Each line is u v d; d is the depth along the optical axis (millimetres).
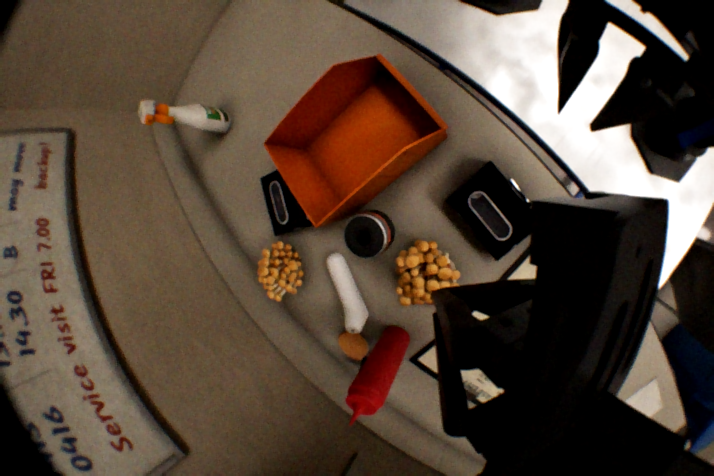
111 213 274
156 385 181
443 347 120
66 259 140
